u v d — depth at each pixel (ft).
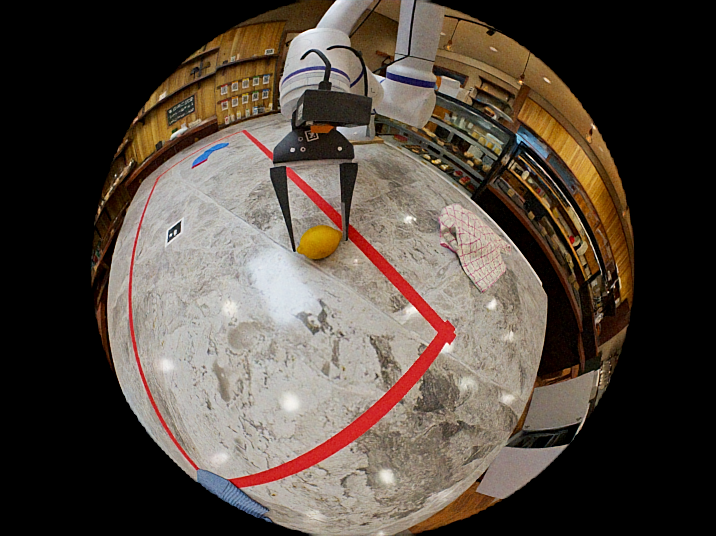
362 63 0.422
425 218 1.227
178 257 0.643
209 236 0.775
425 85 0.869
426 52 0.498
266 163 1.261
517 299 1.042
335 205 1.093
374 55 3.156
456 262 1.063
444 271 0.997
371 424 0.505
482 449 0.393
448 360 0.712
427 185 1.544
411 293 0.869
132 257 0.434
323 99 0.307
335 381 0.588
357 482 0.302
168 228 0.700
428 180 1.620
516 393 0.612
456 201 1.532
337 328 0.708
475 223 1.235
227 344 0.542
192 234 0.746
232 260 0.745
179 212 0.795
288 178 1.173
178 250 0.662
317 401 0.526
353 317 0.748
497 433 0.449
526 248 2.596
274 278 0.757
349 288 0.816
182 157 1.282
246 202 0.967
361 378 0.614
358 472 0.345
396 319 0.782
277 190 0.600
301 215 0.992
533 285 1.217
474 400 0.598
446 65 3.695
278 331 0.641
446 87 2.002
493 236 1.259
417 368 0.672
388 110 1.289
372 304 0.798
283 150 0.527
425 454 0.420
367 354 0.673
